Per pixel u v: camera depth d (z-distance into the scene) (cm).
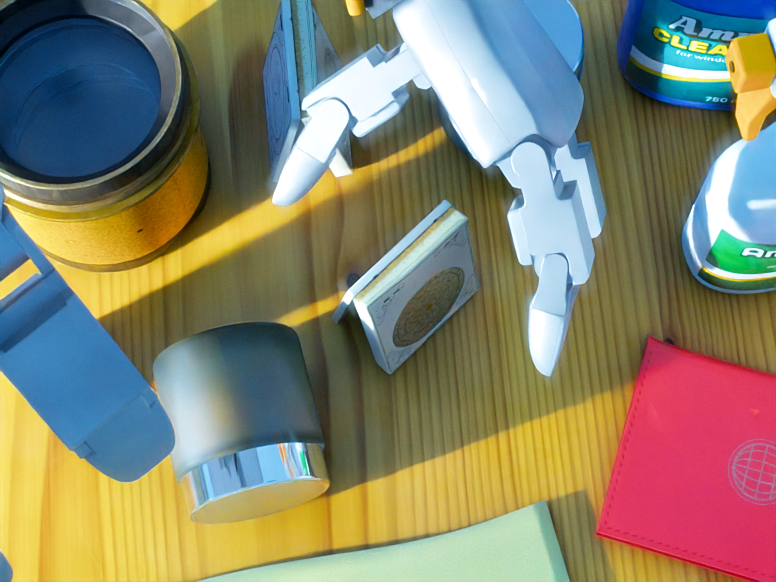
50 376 39.3
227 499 68.6
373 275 69.9
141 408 42.3
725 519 72.7
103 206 69.7
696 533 72.5
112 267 77.2
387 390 75.9
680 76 76.9
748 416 74.2
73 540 73.8
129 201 69.9
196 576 73.2
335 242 78.3
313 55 73.2
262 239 78.4
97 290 77.7
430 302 73.8
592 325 76.8
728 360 76.2
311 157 67.8
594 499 74.1
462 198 79.0
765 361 76.1
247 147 80.0
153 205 72.6
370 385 76.0
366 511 74.1
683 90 78.2
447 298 75.0
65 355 39.3
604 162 79.5
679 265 77.7
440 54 62.6
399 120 80.4
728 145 79.7
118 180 68.4
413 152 79.8
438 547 73.0
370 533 73.7
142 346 76.7
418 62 63.7
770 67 56.6
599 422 75.3
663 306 77.1
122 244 74.7
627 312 77.0
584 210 65.7
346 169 78.4
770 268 73.1
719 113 80.3
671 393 74.6
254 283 77.7
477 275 77.7
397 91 67.1
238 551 73.5
